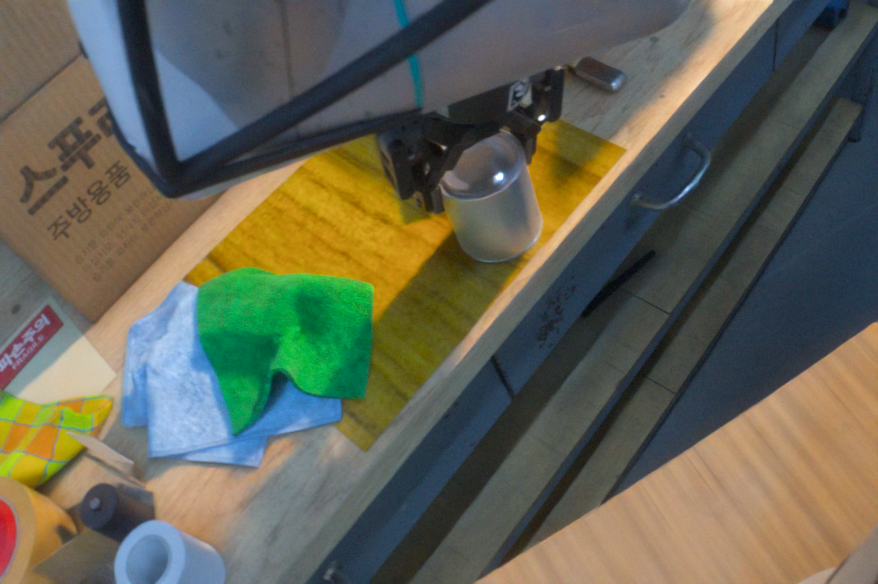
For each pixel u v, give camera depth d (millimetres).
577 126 683
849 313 1482
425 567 828
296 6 178
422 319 558
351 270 590
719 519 489
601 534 485
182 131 193
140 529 405
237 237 616
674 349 1305
